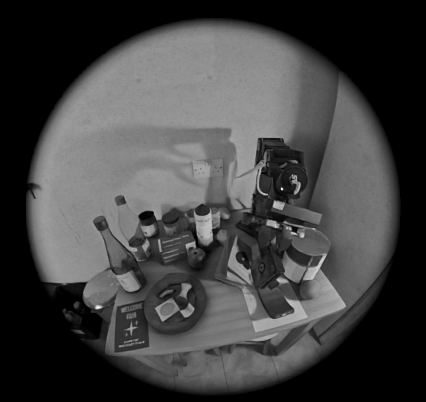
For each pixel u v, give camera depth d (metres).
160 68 0.535
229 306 0.492
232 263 0.531
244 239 0.727
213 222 0.720
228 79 0.590
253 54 0.549
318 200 0.860
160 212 0.874
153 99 0.589
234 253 0.565
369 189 0.557
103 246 0.940
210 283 0.561
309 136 0.768
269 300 0.488
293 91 0.643
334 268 0.782
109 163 0.690
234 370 0.843
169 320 0.458
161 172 0.755
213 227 0.737
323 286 0.519
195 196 0.854
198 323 0.454
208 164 0.758
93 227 0.856
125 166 0.711
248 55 0.550
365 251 0.595
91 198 0.763
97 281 0.903
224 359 0.899
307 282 0.483
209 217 0.582
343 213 0.701
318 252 0.461
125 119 0.609
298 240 0.510
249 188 0.880
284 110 0.684
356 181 0.612
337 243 0.753
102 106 0.566
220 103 0.635
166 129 0.658
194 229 0.706
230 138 0.720
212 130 0.689
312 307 0.466
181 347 0.401
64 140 0.598
